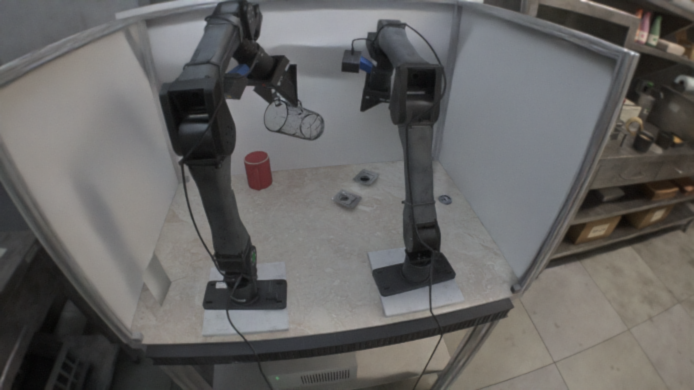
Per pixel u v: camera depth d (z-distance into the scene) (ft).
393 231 2.832
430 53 3.030
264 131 3.252
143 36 2.361
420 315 2.153
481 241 2.729
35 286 2.326
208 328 1.972
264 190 3.276
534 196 2.135
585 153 1.549
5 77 0.921
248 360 1.962
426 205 2.095
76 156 1.552
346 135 3.453
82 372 3.054
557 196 1.893
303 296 2.276
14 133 1.048
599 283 5.327
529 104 2.069
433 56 3.054
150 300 2.145
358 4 2.637
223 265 1.937
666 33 4.267
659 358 3.860
